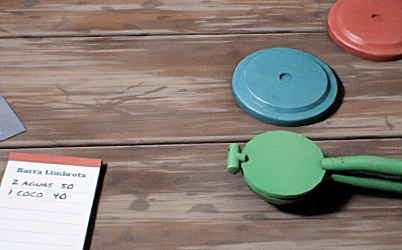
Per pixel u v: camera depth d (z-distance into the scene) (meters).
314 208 0.615
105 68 0.717
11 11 0.769
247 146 0.616
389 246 0.593
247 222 0.604
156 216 0.606
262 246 0.590
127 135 0.662
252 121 0.677
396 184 0.608
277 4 0.788
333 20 0.758
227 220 0.605
